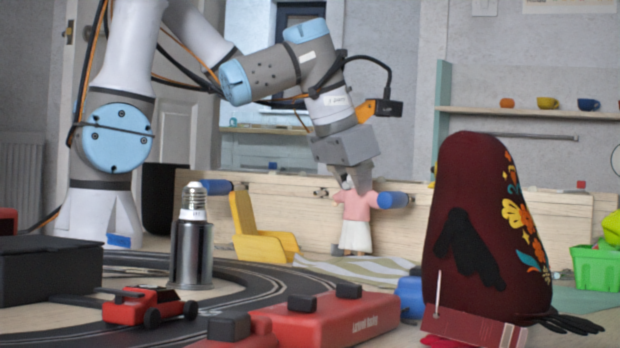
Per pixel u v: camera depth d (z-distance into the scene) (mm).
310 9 9025
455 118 3217
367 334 781
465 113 3185
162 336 715
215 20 3580
